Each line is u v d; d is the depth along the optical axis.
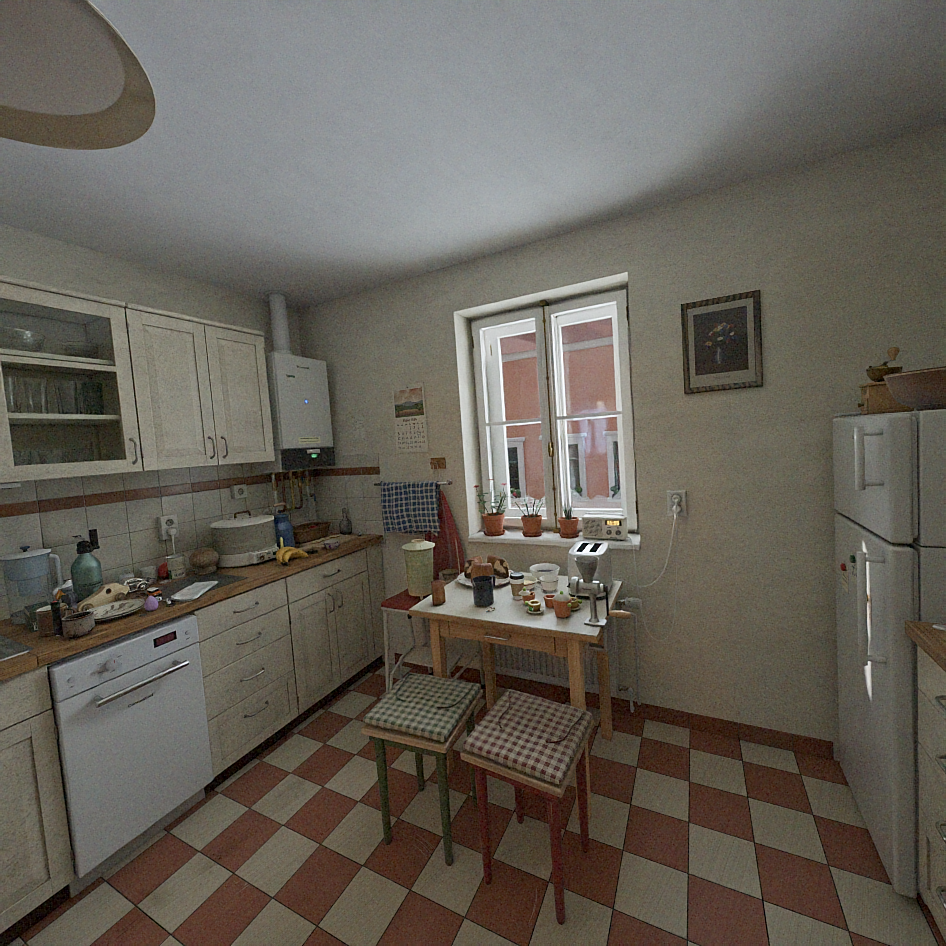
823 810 1.585
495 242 2.194
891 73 1.278
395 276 2.542
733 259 1.832
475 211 1.885
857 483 1.247
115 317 1.786
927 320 1.578
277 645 2.116
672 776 1.787
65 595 1.566
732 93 1.313
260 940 1.287
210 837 1.649
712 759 1.863
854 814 1.560
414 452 2.661
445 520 2.548
